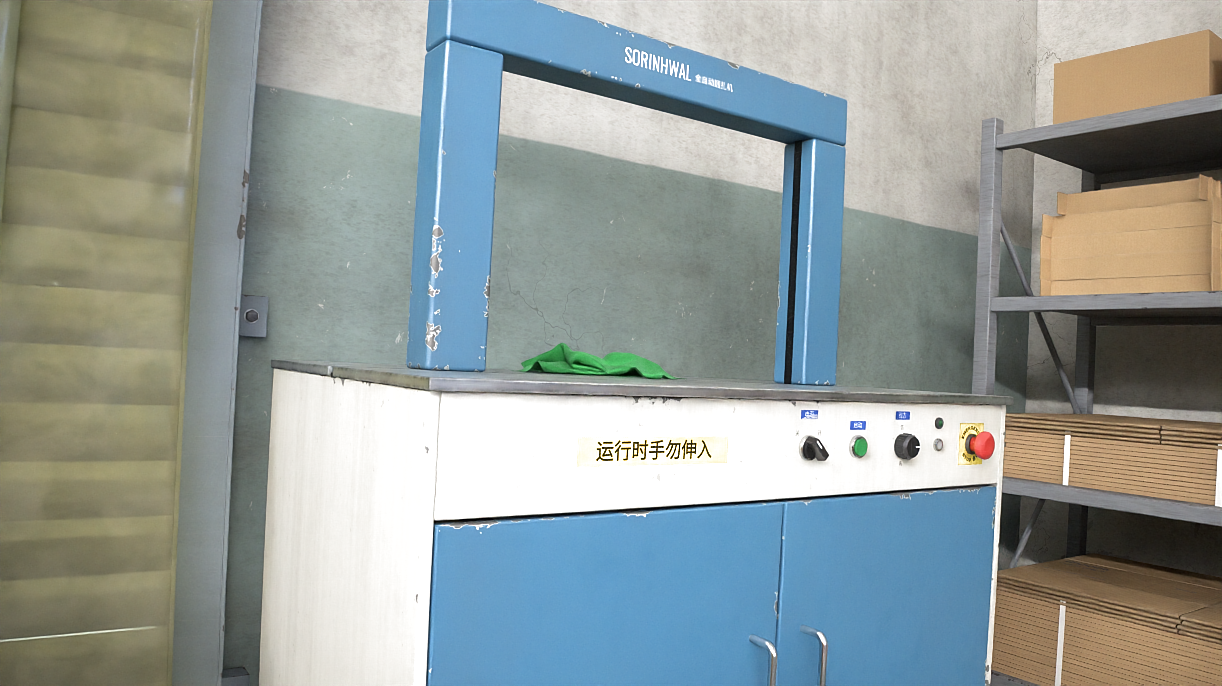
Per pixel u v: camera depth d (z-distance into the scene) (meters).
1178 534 2.127
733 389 0.982
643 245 1.705
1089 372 2.230
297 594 1.095
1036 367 2.464
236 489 1.286
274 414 1.229
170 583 1.151
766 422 1.026
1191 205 1.764
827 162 1.438
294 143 1.328
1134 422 1.766
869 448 1.132
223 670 1.268
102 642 1.114
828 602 1.092
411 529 0.804
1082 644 1.767
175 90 1.173
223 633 1.188
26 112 1.077
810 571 1.072
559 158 1.596
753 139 1.867
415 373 0.866
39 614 1.078
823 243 1.434
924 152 2.204
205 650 1.175
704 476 0.973
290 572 1.126
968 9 2.311
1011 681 1.869
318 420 1.056
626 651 0.916
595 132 1.639
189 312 1.161
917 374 2.196
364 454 0.917
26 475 1.072
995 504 1.300
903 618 1.178
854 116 2.051
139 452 1.147
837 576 1.101
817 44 1.977
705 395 0.959
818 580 1.081
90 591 1.112
